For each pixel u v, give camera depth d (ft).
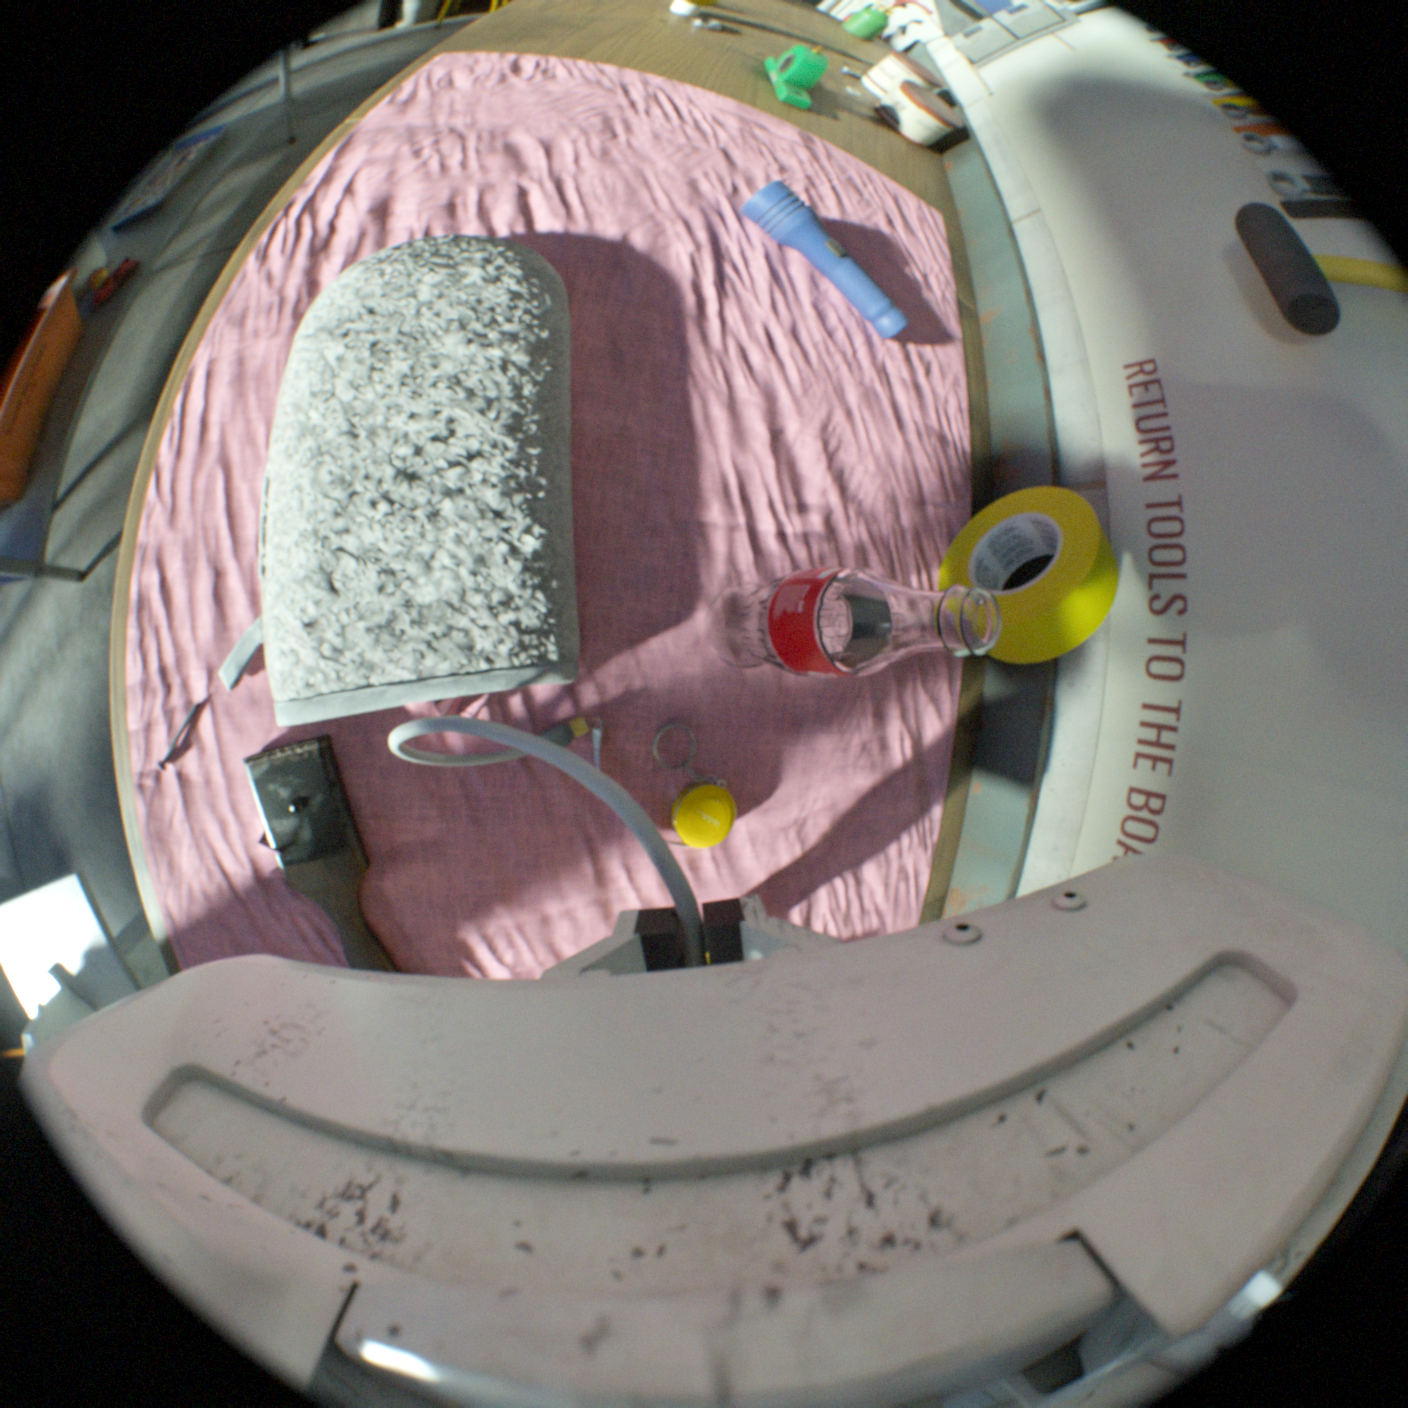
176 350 1.257
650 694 0.907
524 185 0.564
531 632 0.710
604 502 0.811
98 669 1.494
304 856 0.591
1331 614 0.466
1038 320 1.088
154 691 0.440
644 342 0.785
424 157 0.416
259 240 0.298
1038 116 0.584
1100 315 0.848
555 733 0.795
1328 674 0.485
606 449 0.795
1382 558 0.307
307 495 0.499
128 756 0.410
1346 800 0.428
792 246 0.836
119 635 0.377
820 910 1.188
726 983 0.198
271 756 0.552
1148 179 0.424
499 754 0.762
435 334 0.533
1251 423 0.554
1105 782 1.029
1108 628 1.030
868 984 0.183
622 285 0.735
